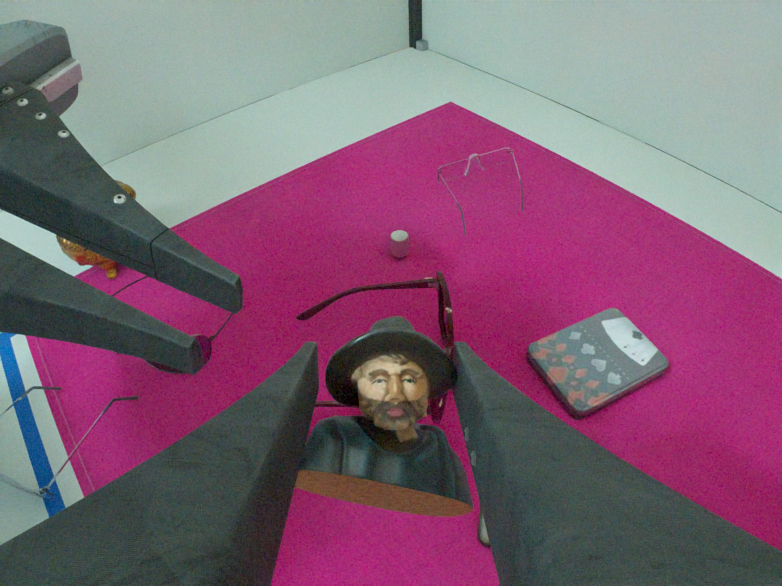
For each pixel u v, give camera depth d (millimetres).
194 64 793
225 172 747
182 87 802
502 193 680
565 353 477
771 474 398
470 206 663
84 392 489
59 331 140
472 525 391
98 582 56
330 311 550
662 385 468
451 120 820
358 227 643
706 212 643
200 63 799
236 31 806
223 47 808
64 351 526
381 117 838
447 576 365
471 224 638
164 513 71
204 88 827
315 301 560
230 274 150
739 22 565
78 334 140
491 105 855
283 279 586
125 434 456
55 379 500
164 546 64
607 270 574
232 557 67
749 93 601
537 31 813
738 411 443
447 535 387
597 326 497
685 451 421
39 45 181
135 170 768
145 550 63
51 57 190
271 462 92
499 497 90
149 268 159
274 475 93
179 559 62
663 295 545
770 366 473
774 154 612
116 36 693
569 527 69
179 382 494
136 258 158
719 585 55
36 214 161
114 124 764
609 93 770
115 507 72
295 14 853
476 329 525
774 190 635
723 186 682
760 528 368
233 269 601
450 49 989
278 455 97
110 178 157
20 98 165
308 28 884
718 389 460
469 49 951
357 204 675
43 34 182
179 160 779
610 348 479
